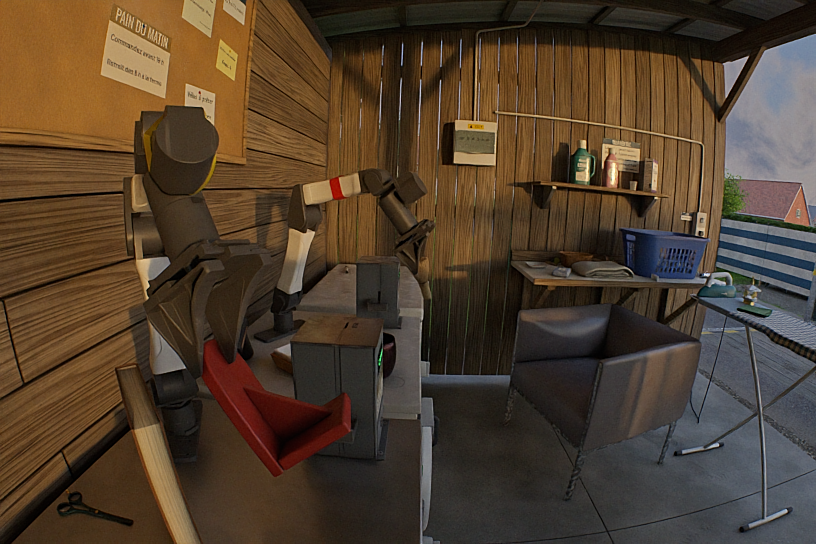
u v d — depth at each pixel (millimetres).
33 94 357
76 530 324
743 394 2187
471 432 2020
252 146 1233
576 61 2176
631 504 1373
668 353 1402
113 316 607
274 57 1319
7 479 306
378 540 429
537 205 2371
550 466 1703
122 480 447
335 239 2429
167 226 311
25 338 390
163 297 291
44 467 386
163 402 540
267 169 1389
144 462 283
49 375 432
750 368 2587
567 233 2404
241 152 1127
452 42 2171
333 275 2027
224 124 993
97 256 561
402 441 657
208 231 327
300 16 1631
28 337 396
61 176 455
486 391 2488
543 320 1922
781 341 1070
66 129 440
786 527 971
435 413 2212
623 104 2223
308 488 517
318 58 1920
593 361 1815
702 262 2428
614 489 1488
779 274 5340
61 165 452
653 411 1456
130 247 487
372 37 2347
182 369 559
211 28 826
